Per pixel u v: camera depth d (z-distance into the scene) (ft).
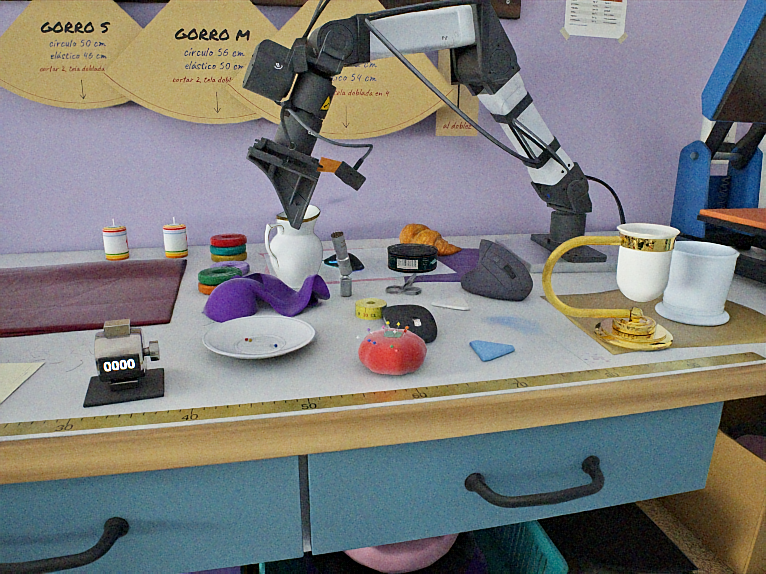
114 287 2.657
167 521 1.565
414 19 2.581
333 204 3.807
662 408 1.800
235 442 1.490
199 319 2.277
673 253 2.268
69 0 3.021
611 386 1.732
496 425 1.666
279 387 1.705
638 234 1.933
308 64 2.567
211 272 2.635
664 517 3.099
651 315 2.368
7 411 1.523
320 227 3.831
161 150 3.465
